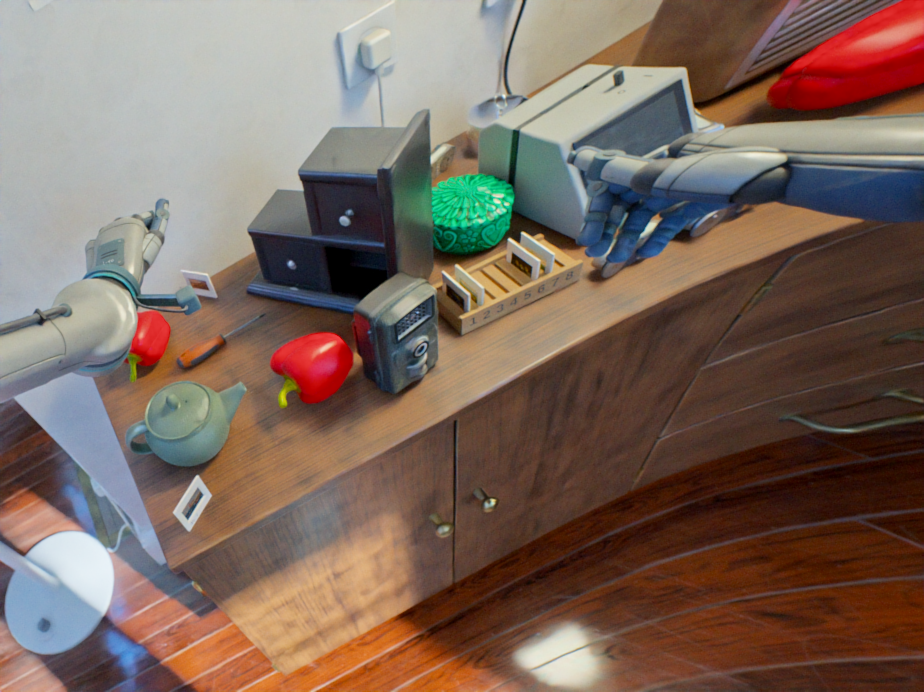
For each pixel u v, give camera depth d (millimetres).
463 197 723
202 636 1337
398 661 1159
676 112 646
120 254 603
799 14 703
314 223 697
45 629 1457
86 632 1435
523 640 1106
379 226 645
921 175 351
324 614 926
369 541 796
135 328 508
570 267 647
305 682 1199
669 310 654
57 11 642
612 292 642
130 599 1461
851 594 1055
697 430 932
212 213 880
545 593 1138
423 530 838
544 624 1110
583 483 945
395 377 636
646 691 1025
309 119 834
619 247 464
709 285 625
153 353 807
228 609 782
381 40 758
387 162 564
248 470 675
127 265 596
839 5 713
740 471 1171
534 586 1152
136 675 1339
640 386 766
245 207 894
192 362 798
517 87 924
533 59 901
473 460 742
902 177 353
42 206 782
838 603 1051
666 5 744
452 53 844
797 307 727
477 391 629
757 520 1122
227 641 1309
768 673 1017
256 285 841
